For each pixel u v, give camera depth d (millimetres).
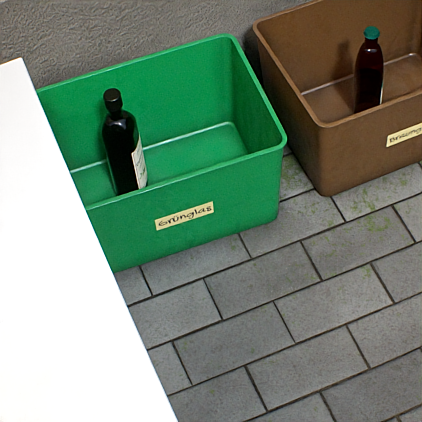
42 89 1839
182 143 2052
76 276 1032
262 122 1847
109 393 952
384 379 1724
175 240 1857
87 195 1985
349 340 1774
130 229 1774
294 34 1980
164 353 1776
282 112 1974
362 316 1804
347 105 2091
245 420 1696
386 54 2140
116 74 1874
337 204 1951
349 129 1792
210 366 1756
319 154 1841
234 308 1823
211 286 1853
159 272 1876
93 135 1972
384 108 1786
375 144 1870
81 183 2004
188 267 1880
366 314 1806
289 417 1692
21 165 1124
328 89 2120
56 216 1079
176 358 1769
